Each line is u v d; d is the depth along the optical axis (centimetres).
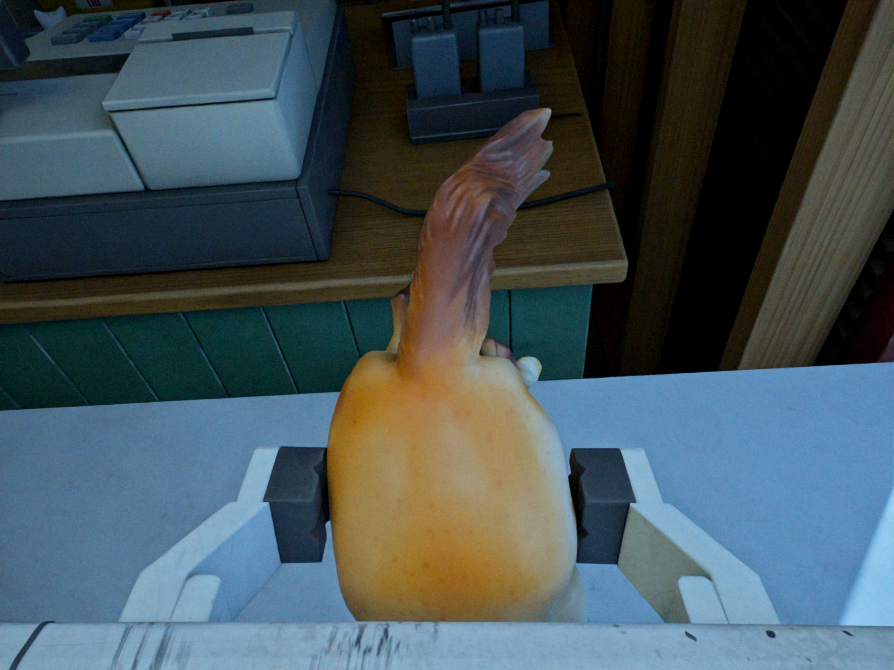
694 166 115.1
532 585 12.4
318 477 13.3
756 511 56.4
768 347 79.7
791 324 76.7
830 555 53.6
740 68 99.8
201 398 88.7
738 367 82.6
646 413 63.5
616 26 142.6
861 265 69.9
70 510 61.8
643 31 143.4
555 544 12.6
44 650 9.3
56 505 62.3
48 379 85.2
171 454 64.9
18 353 81.3
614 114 157.9
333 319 77.6
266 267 72.9
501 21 78.1
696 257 124.9
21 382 85.5
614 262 69.2
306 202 66.3
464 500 12.4
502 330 79.4
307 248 70.8
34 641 9.5
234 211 67.0
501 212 16.4
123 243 69.9
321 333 79.3
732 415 62.6
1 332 78.4
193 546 11.8
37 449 66.6
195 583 11.1
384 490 12.7
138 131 61.4
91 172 64.6
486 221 14.8
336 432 13.7
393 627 9.7
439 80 81.8
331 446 13.8
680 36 98.3
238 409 67.7
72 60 71.1
